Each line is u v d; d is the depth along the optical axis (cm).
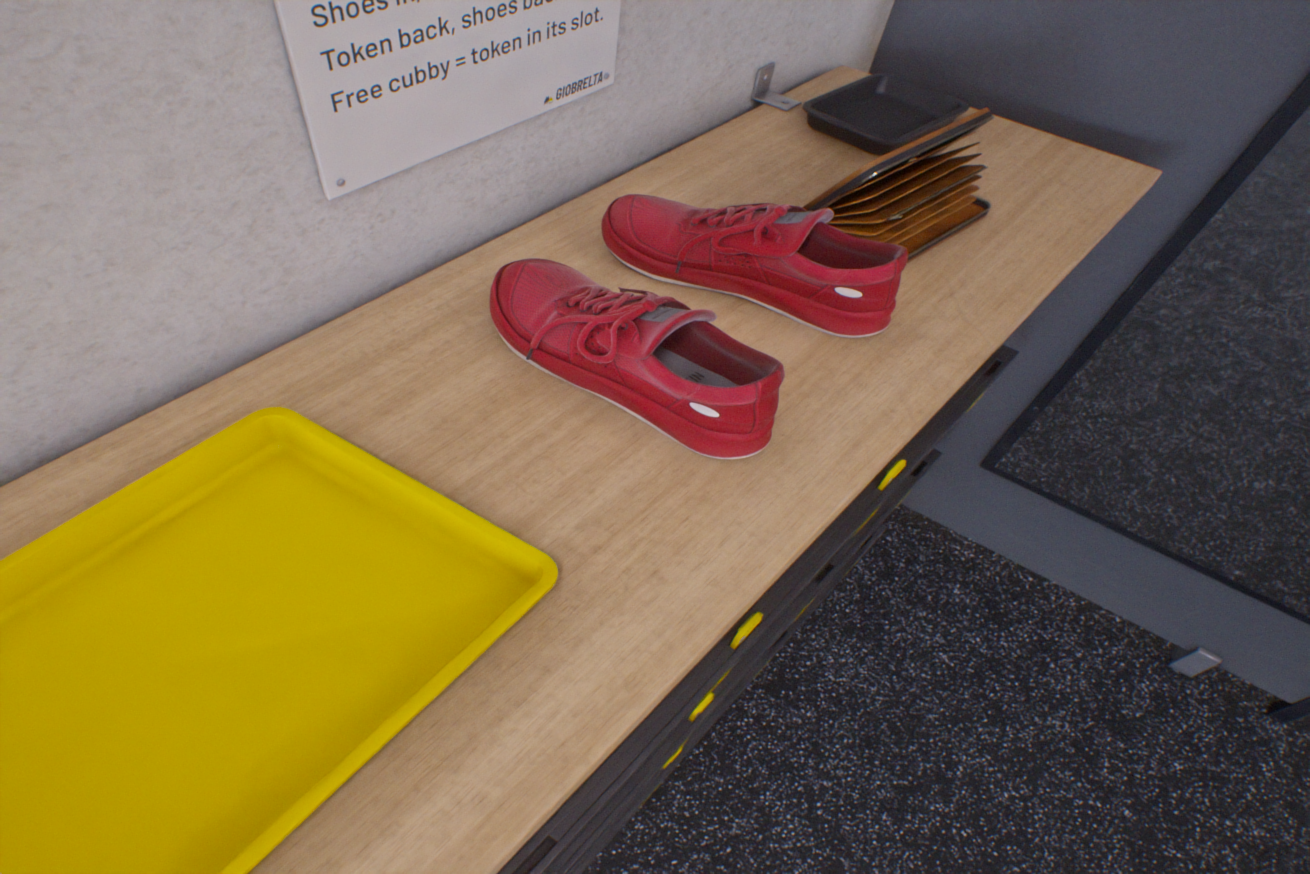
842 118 94.7
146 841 38.8
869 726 143.7
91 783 40.3
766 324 68.9
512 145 71.0
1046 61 100.5
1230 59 89.9
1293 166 91.8
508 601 48.9
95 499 52.1
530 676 46.2
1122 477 132.9
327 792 38.1
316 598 48.1
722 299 70.8
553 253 73.5
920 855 129.8
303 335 63.8
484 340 64.9
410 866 39.2
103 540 48.6
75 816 39.3
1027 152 93.3
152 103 46.2
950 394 65.7
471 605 48.5
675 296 70.6
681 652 47.9
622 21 71.5
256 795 40.5
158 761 41.3
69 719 42.3
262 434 54.2
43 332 49.9
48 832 38.7
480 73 62.3
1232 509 125.2
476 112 64.5
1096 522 142.4
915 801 135.5
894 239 76.5
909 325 70.2
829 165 87.9
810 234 69.2
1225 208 98.5
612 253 72.3
